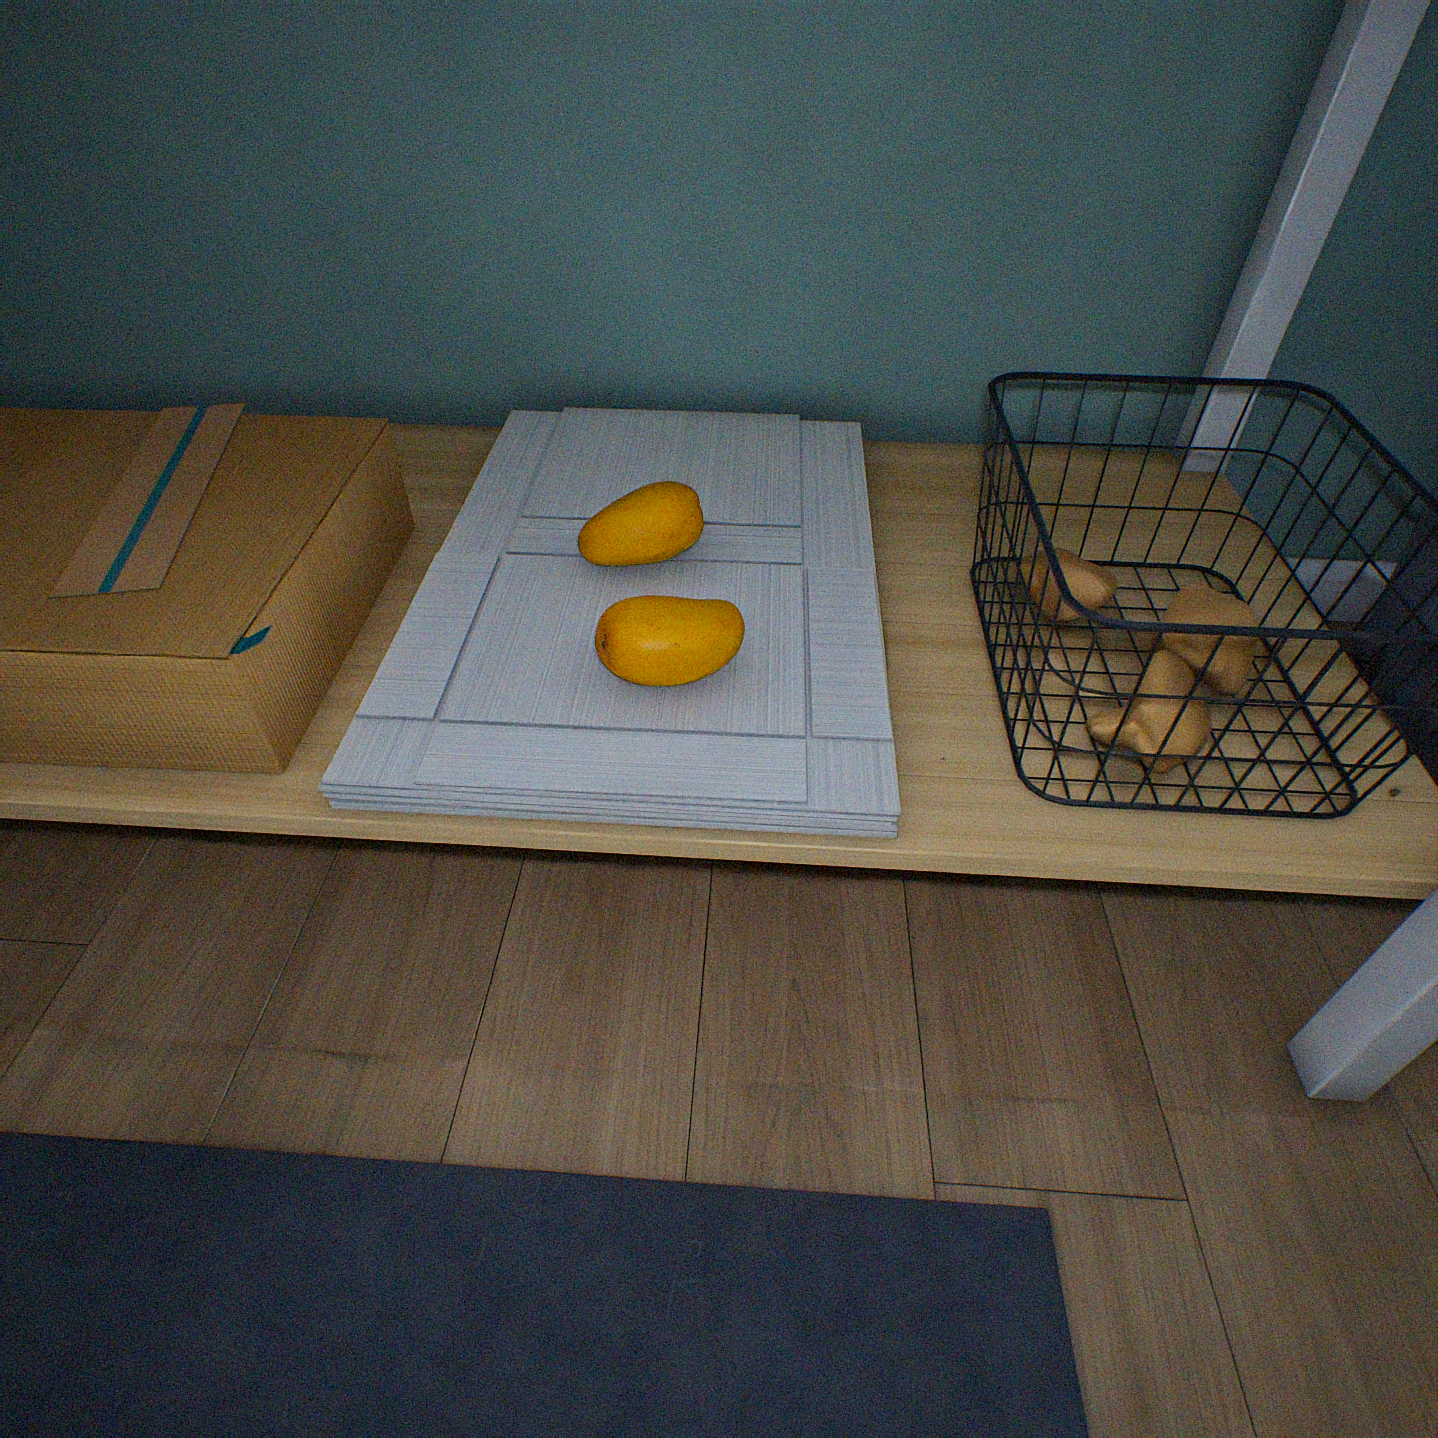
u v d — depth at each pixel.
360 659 0.732
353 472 0.734
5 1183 0.647
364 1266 0.610
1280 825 0.612
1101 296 0.904
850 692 0.662
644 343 0.967
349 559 0.733
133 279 0.957
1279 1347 0.584
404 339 0.982
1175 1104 0.697
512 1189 0.646
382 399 1.032
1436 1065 0.721
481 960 0.785
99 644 0.570
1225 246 0.865
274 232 0.915
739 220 0.878
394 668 0.678
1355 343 0.918
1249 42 0.758
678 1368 0.570
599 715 0.643
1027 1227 0.630
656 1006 0.755
